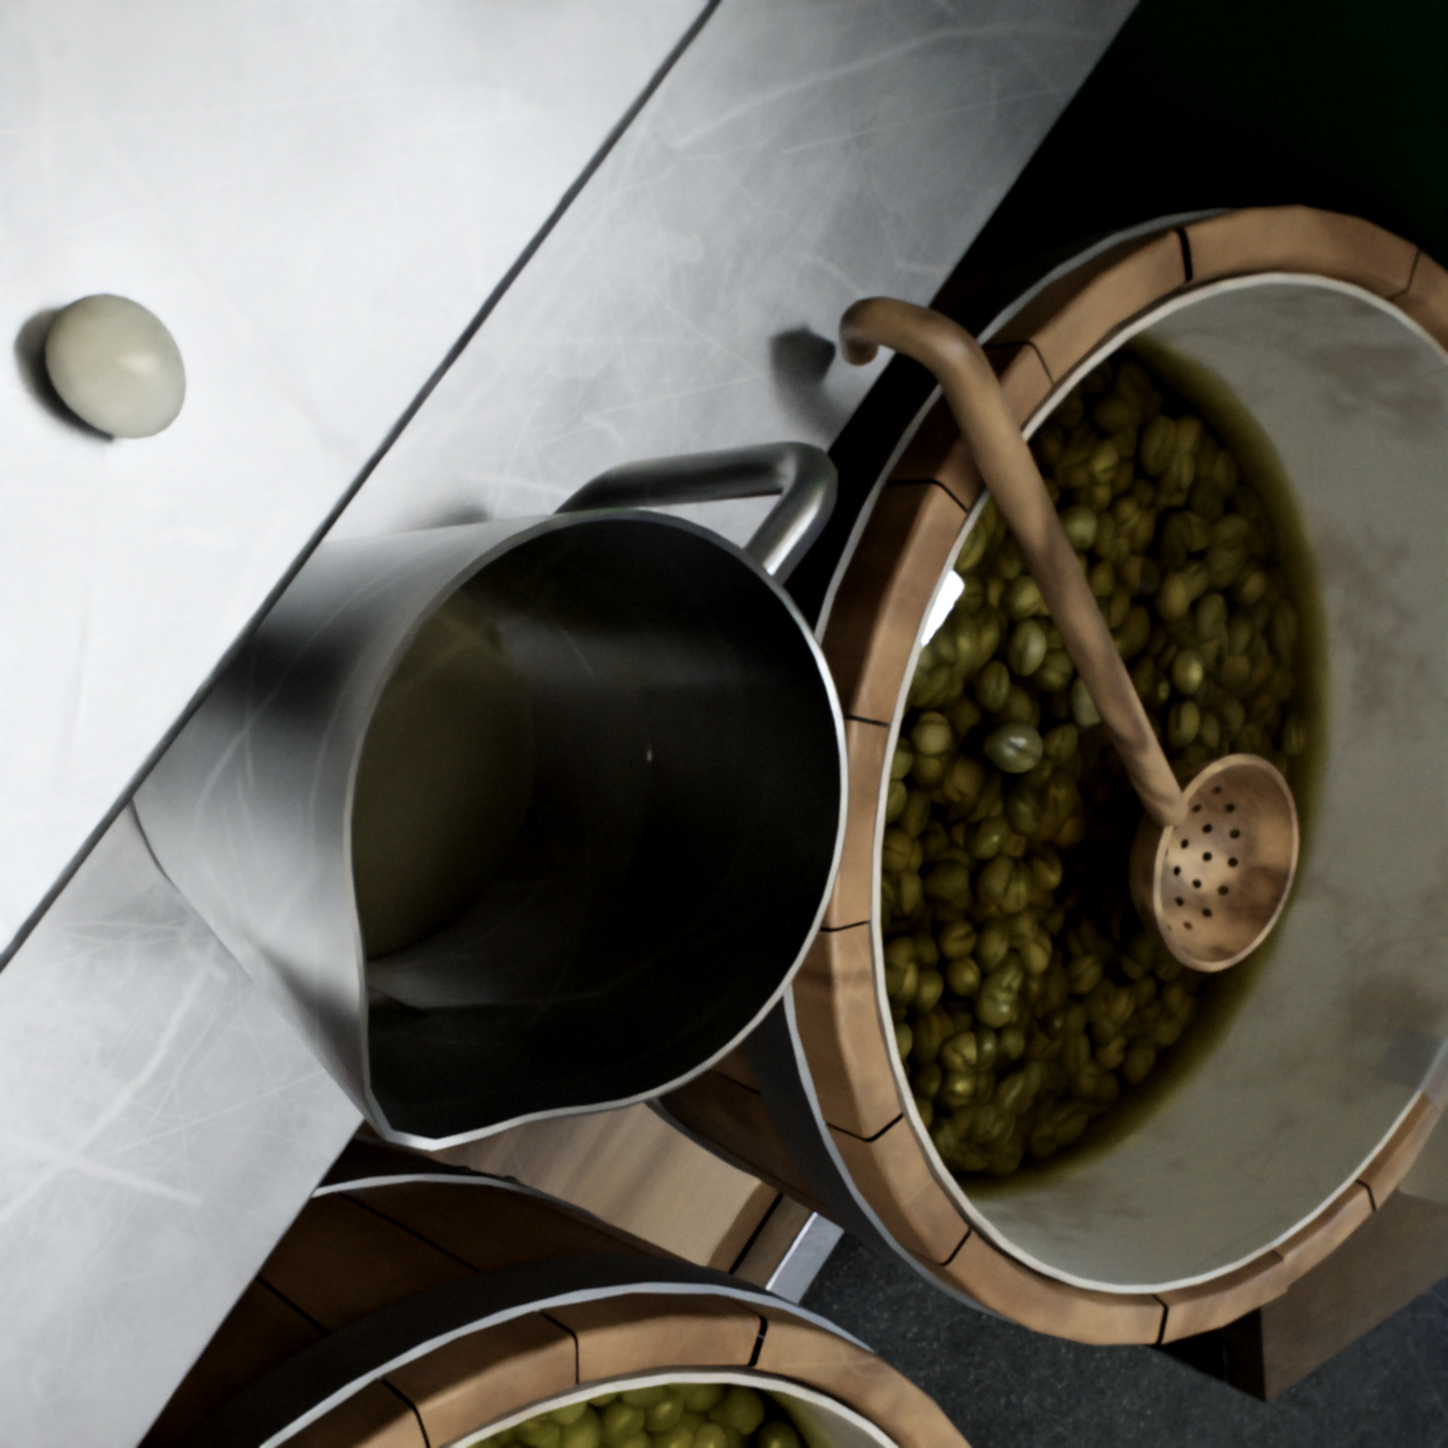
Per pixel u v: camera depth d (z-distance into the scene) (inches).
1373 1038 30.33
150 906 17.01
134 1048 17.24
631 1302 21.68
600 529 13.53
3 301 11.45
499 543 12.21
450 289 13.08
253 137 12.07
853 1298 68.99
